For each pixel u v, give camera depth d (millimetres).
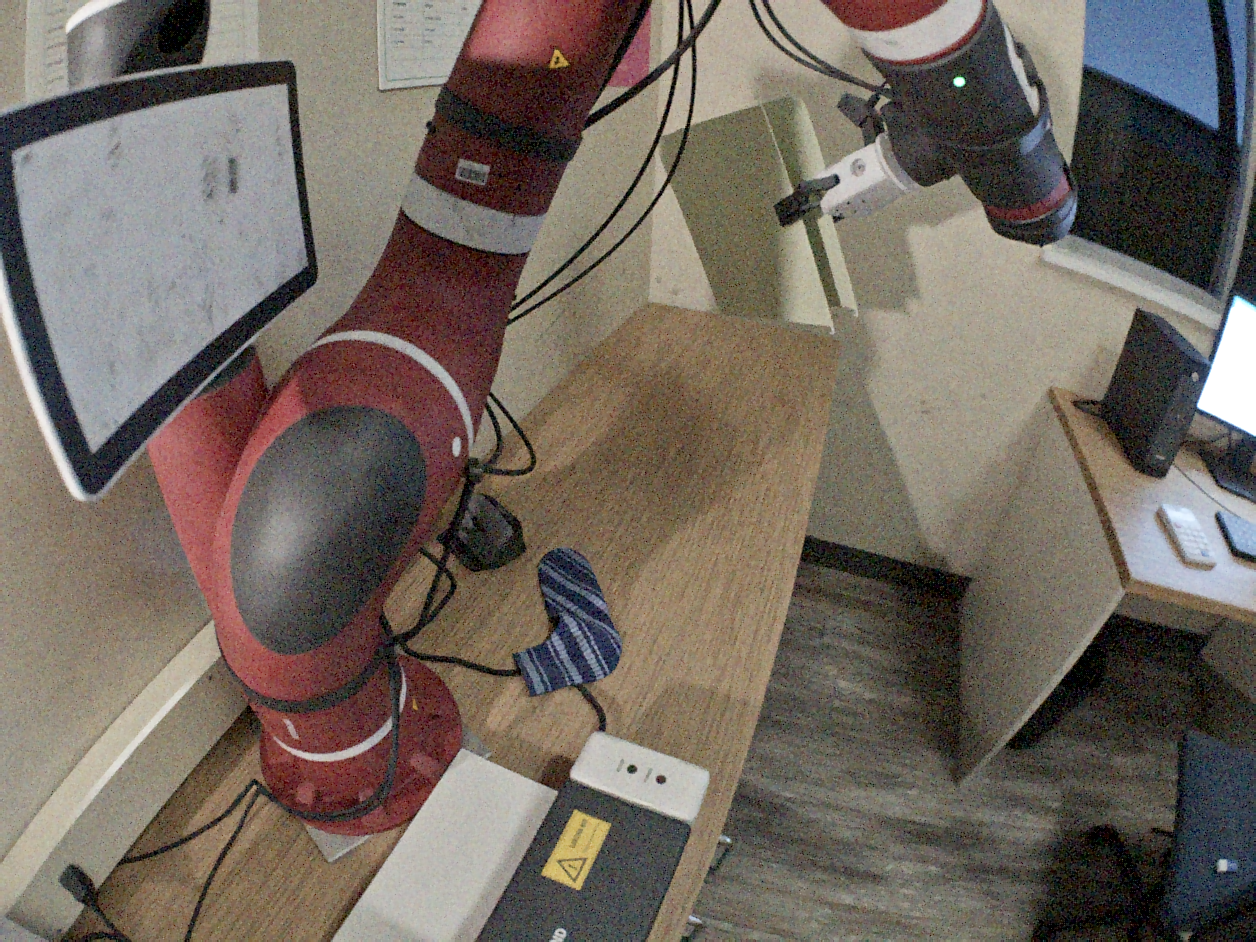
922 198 1110
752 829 1089
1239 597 599
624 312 1362
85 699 339
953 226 1112
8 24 143
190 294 241
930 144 341
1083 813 984
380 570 309
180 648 445
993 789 1098
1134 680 1278
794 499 851
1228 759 588
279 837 421
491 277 412
